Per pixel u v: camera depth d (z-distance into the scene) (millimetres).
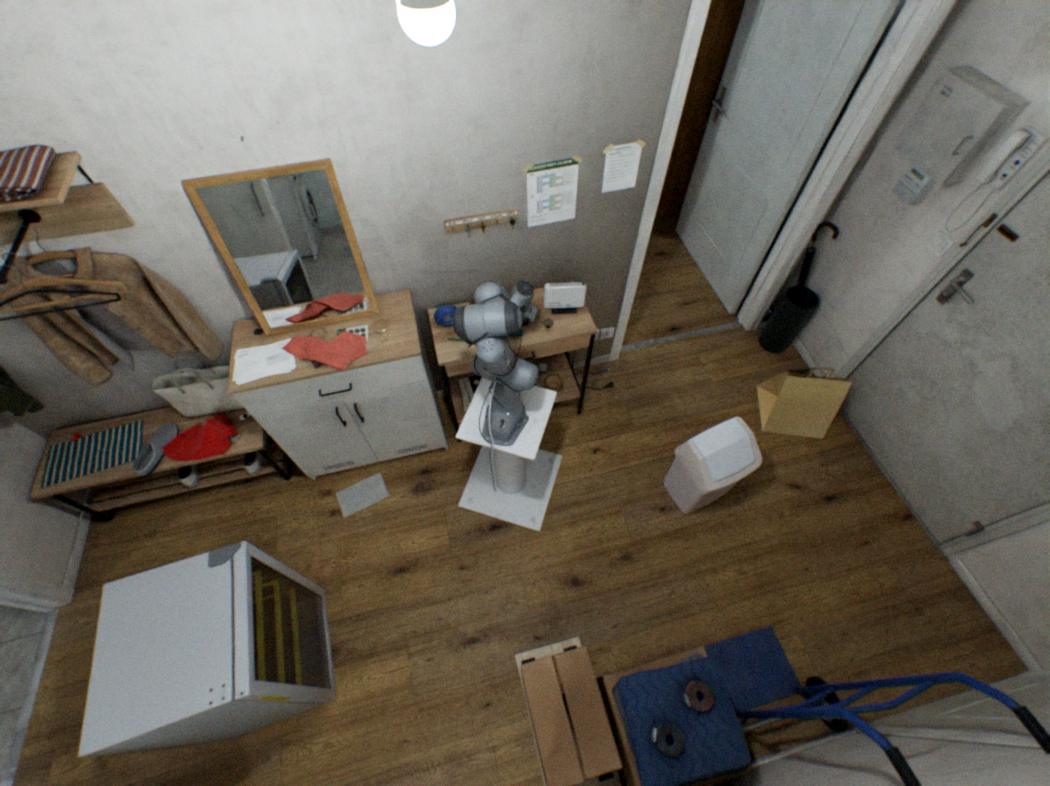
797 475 2785
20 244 1539
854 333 2796
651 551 2560
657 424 2971
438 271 2267
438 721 2160
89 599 2444
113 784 2055
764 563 2522
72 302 1774
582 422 2982
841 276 2800
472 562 2535
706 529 2621
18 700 2220
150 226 1757
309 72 1496
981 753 1450
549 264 2408
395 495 2734
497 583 2477
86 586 2478
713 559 2535
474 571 2510
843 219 2704
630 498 2719
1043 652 2198
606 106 1823
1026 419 2051
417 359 2121
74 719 2178
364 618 2390
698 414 3007
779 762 1983
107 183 1608
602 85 1755
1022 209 1912
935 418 2430
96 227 1693
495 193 2008
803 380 2711
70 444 2403
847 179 2616
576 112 1813
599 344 3069
